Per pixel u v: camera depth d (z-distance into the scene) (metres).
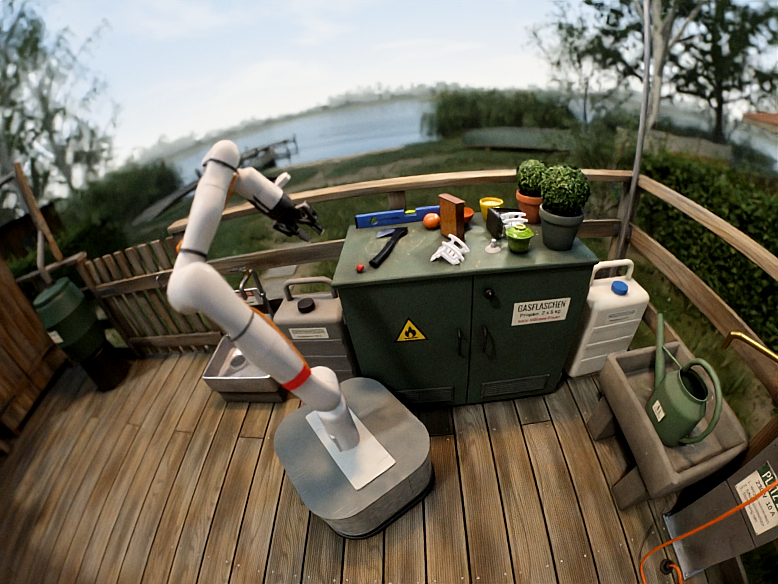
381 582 0.802
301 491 0.838
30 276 1.389
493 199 1.176
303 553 0.896
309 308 1.257
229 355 1.626
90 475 1.091
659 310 2.241
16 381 1.311
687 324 2.063
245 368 1.531
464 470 1.117
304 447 0.968
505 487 1.029
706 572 0.515
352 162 8.724
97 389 1.638
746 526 0.389
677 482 0.561
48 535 0.741
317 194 1.202
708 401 0.746
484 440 1.210
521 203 1.090
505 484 1.039
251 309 0.615
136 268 1.426
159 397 1.565
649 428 0.713
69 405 1.510
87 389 1.640
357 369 1.437
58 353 1.784
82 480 1.060
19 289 1.425
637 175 1.052
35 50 4.255
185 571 0.791
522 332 1.070
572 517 0.873
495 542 0.867
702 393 0.676
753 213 1.437
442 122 11.136
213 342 1.730
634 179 1.068
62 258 1.396
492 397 1.306
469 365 1.177
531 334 1.077
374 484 0.845
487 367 1.181
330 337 1.297
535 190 1.030
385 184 1.182
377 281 0.930
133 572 0.736
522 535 0.867
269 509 1.042
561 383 1.368
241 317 0.574
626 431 0.827
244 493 1.097
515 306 0.998
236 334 0.569
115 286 1.472
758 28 3.193
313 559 0.877
